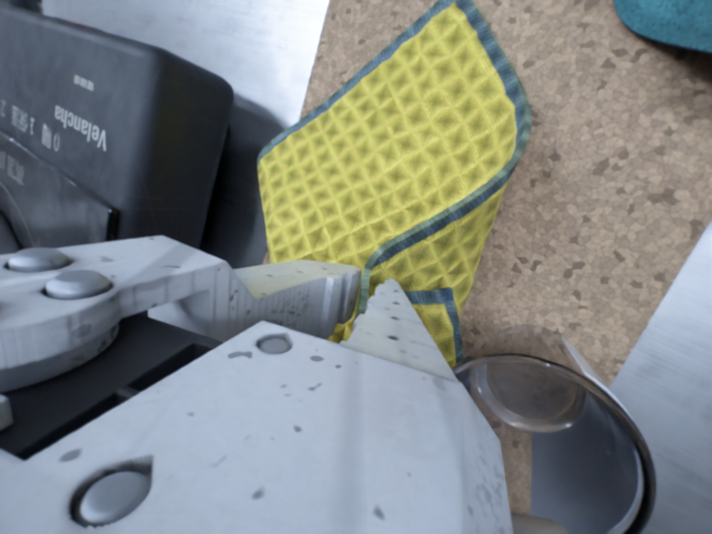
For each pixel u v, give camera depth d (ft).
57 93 0.597
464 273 0.385
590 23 0.360
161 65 0.471
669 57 0.332
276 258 0.472
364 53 0.490
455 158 0.432
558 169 0.385
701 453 0.354
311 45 0.548
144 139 0.497
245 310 0.203
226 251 0.688
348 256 0.479
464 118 0.422
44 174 0.613
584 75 0.366
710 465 0.351
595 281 0.376
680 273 0.350
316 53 0.530
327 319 0.301
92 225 0.541
